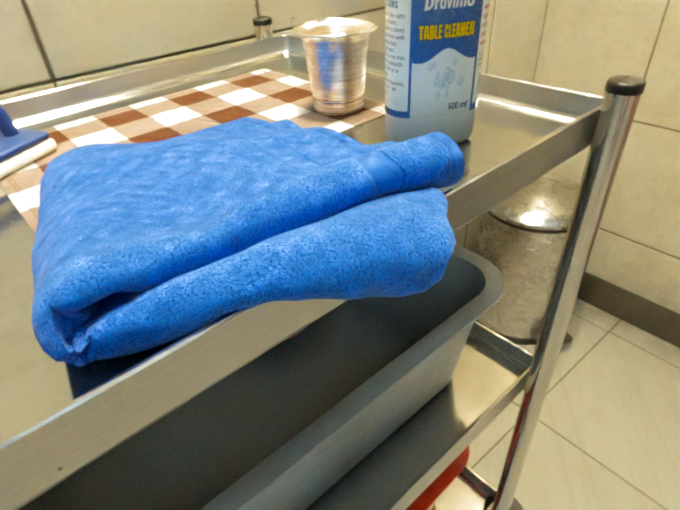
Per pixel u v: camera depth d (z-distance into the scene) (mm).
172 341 236
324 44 430
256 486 346
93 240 231
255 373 620
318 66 447
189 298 207
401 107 380
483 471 1051
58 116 527
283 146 339
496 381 592
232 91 557
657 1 1021
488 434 1123
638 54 1087
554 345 514
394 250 219
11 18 545
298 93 537
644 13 1047
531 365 553
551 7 1189
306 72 609
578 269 454
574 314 1425
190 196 288
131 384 191
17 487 176
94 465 528
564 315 488
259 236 232
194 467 519
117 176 316
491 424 1143
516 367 607
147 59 657
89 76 619
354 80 455
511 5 1105
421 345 445
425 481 485
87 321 221
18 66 567
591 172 402
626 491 998
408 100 375
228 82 591
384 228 222
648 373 1235
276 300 210
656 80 1081
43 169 411
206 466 519
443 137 271
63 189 317
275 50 687
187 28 671
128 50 635
